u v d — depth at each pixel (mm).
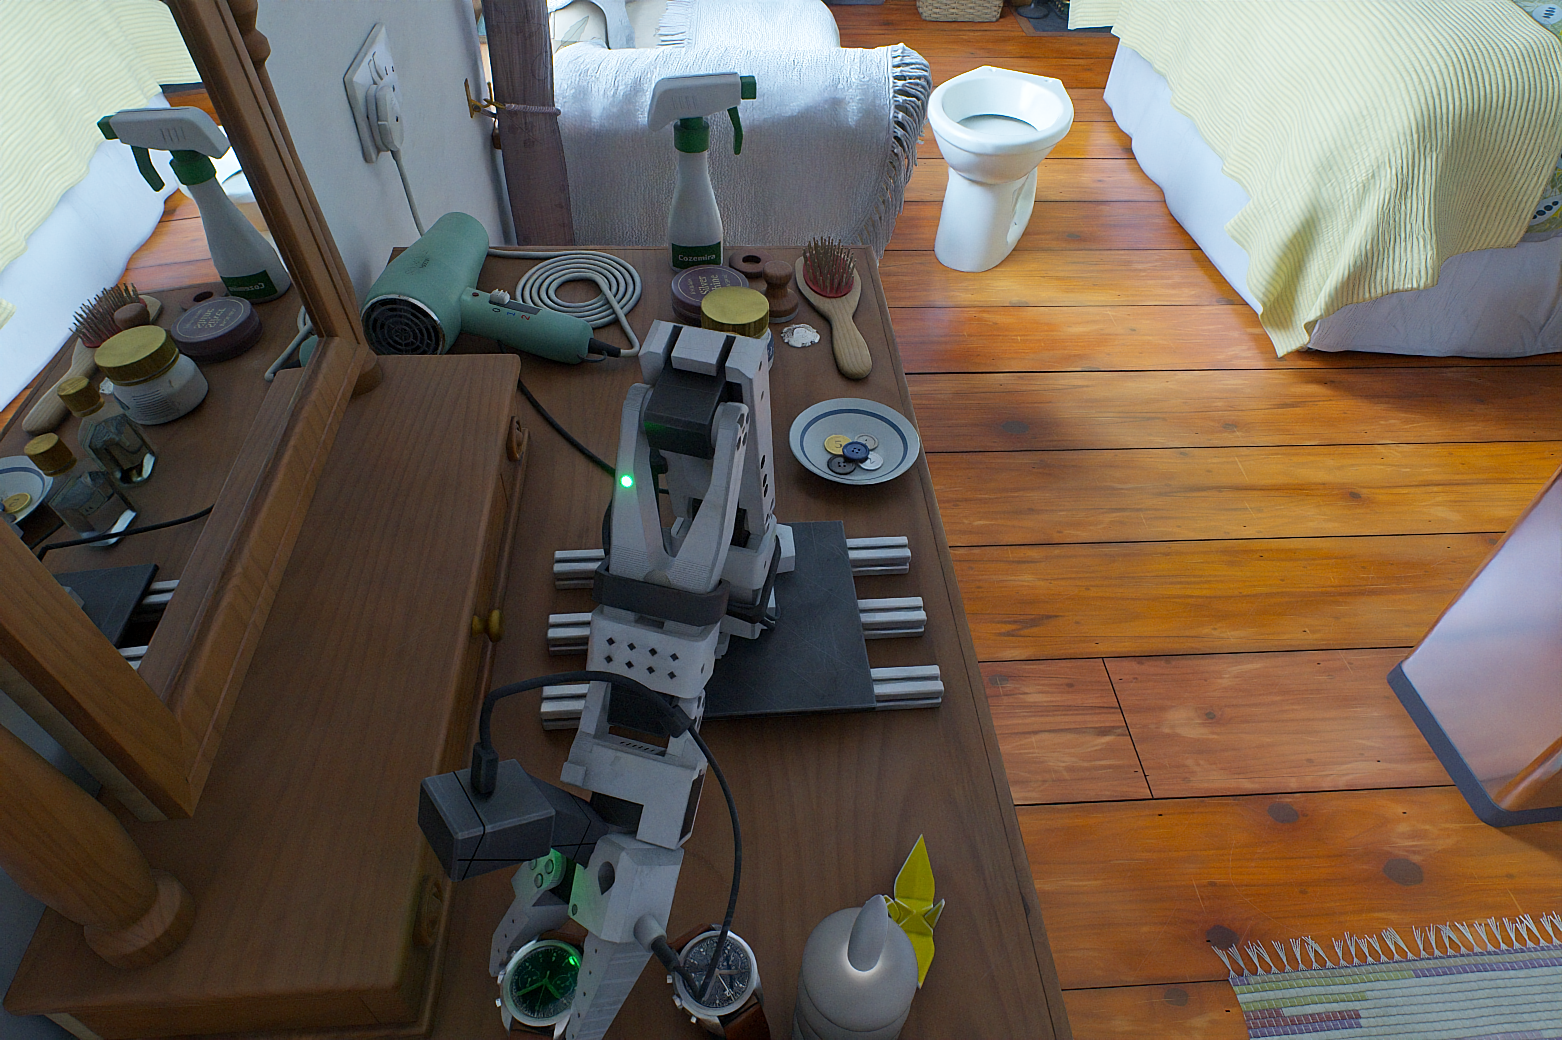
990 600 1872
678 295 902
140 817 417
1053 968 519
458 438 666
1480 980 1403
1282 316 2319
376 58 998
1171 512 2058
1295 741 1677
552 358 852
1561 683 1422
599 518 736
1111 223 2906
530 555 708
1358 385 2392
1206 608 1877
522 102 1497
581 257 980
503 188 1673
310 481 555
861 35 3889
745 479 483
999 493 2080
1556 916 1478
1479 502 2114
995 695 1721
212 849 459
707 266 938
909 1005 419
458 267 859
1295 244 2199
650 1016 495
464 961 510
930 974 514
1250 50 2419
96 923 394
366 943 432
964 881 549
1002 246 2692
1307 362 2450
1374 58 2047
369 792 482
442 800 393
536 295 929
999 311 2560
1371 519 2065
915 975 401
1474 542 2028
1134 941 1430
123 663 386
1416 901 1487
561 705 596
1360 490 2127
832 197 1841
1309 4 2245
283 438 544
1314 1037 1341
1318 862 1525
